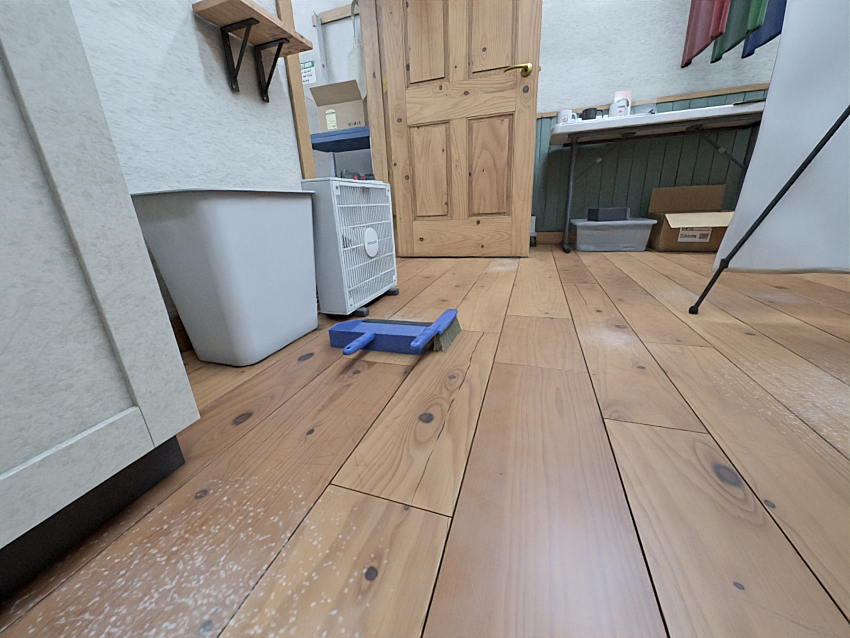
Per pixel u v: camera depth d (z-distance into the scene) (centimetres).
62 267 28.4
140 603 29.4
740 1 156.6
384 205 124.7
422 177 197.3
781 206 77.7
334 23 248.9
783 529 32.8
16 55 24.7
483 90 173.1
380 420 53.1
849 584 28.0
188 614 28.4
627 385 59.1
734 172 199.2
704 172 203.9
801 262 81.0
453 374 66.2
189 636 26.9
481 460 43.7
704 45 161.7
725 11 146.4
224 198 62.0
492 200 189.6
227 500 39.6
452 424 51.2
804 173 74.7
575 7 200.2
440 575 30.4
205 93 86.9
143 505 39.5
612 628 26.0
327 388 63.4
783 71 69.0
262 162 106.3
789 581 28.5
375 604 28.4
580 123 178.5
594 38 201.8
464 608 27.8
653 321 87.9
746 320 85.3
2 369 25.5
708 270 140.5
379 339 77.5
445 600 28.5
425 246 210.1
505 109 172.9
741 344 72.3
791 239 79.4
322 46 253.0
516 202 185.7
